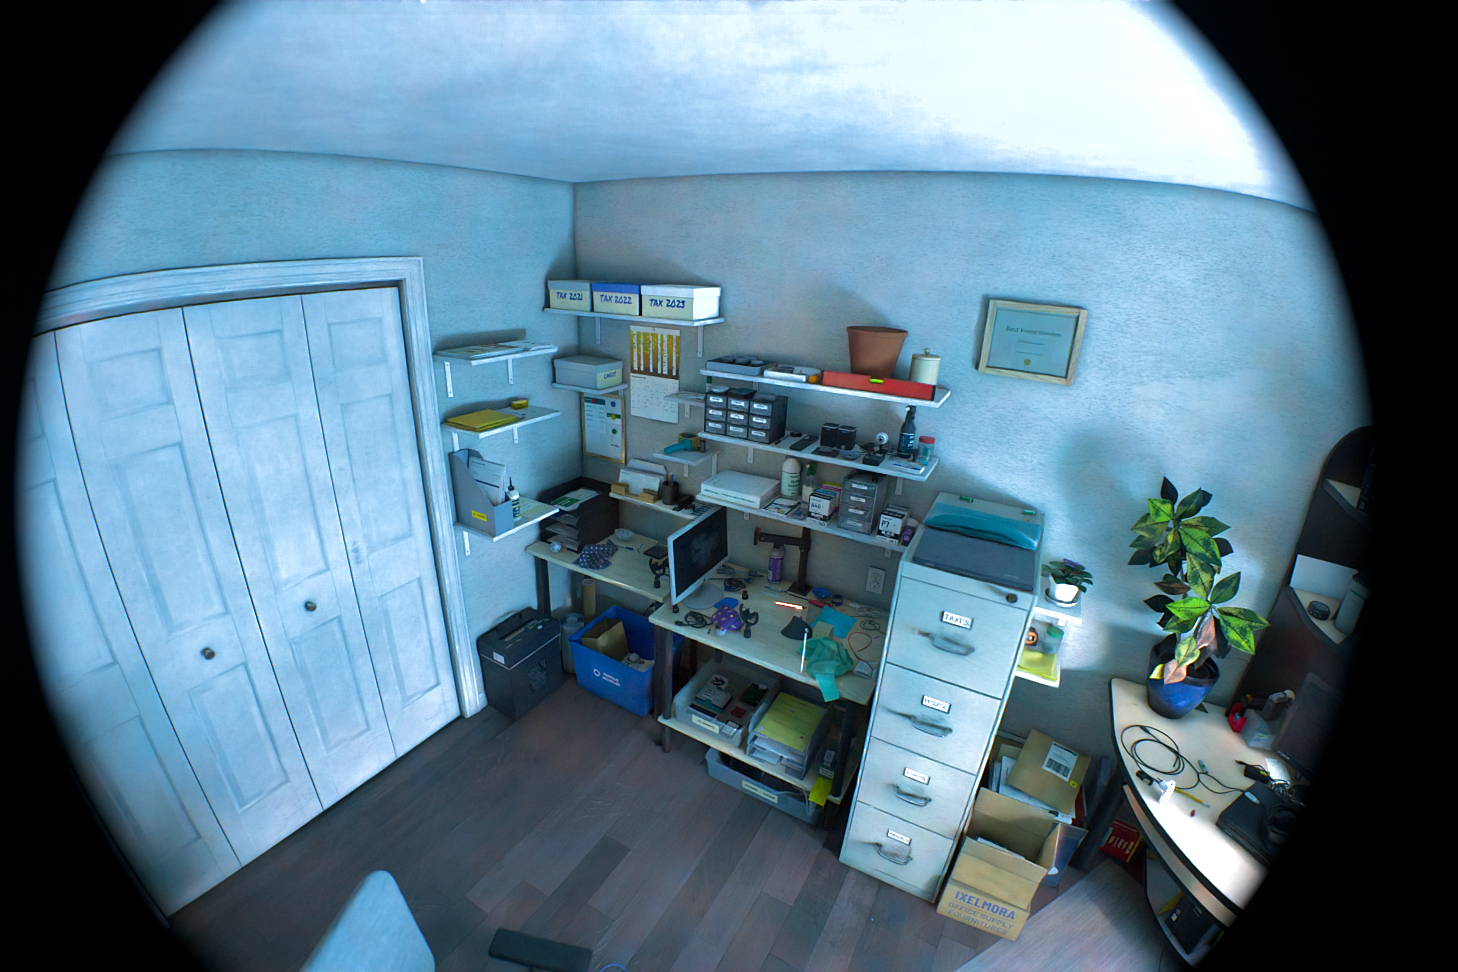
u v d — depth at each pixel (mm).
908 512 2215
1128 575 1991
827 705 2555
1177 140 1095
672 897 2054
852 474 2231
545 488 3009
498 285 2482
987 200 1882
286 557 1971
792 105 1219
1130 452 1881
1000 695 1669
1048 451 2022
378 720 2440
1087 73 818
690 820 2372
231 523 1783
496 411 2500
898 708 1863
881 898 2053
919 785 1907
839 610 2517
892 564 2463
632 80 1072
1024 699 2329
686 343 2657
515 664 2755
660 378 2782
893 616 1779
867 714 2645
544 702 2990
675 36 836
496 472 2446
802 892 2080
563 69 1002
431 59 916
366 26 742
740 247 2388
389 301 2105
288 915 1840
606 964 1814
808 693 2590
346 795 2368
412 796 2399
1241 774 1600
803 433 2493
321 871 2026
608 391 2781
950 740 1798
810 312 2321
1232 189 1458
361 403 2109
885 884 2106
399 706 2526
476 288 2389
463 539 2618
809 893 2076
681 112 1323
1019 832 1967
